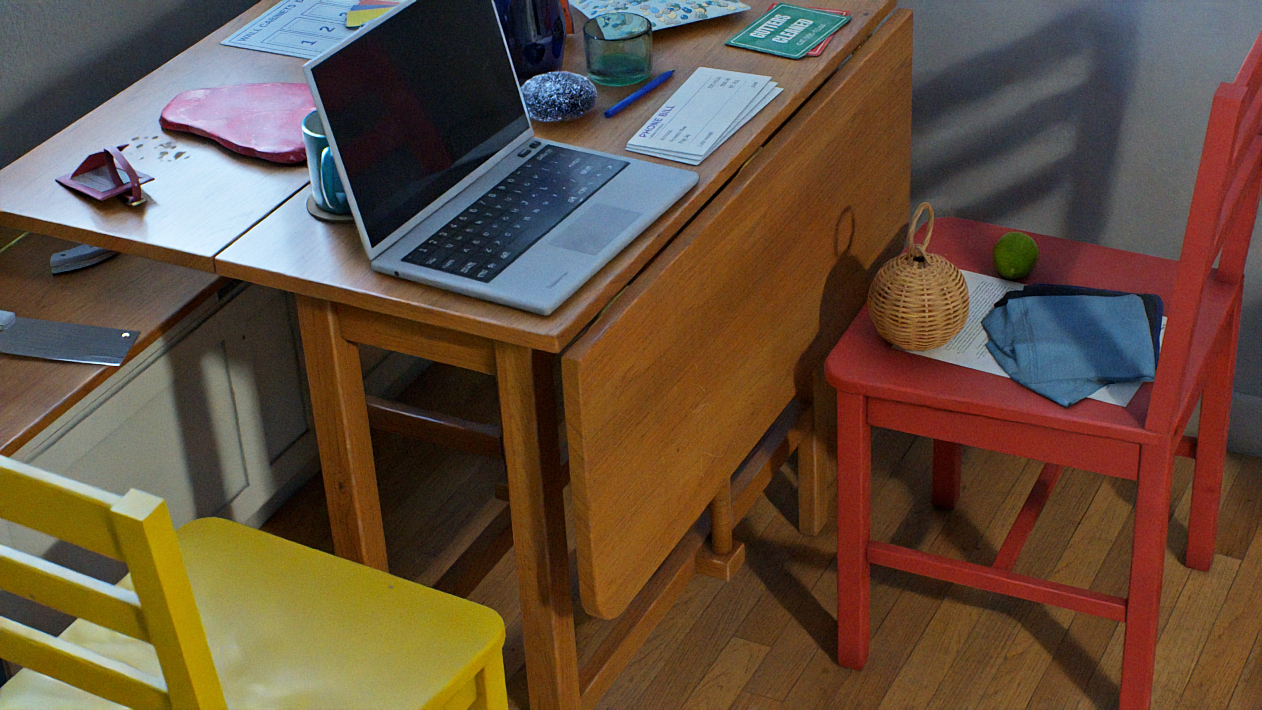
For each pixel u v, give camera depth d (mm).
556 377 3540
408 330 2389
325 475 2548
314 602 2347
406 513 3250
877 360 2690
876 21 2845
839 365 2685
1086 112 3121
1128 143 3115
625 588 2437
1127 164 3132
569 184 2448
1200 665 2877
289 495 3291
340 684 2233
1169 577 3033
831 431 3210
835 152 2743
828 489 3246
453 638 2285
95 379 2746
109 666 1947
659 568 3108
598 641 2981
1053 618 2972
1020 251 2798
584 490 2300
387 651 2273
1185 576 3033
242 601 2355
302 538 3211
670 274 2371
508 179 2465
